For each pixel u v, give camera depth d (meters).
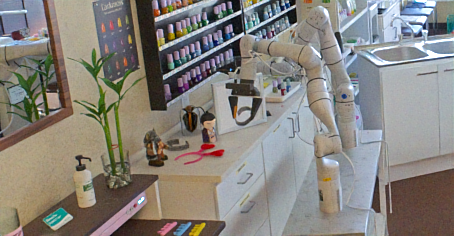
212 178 2.613
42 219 2.187
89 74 2.482
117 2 2.655
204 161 2.754
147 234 2.443
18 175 2.124
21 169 2.137
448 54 4.945
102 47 2.557
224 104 3.055
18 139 2.095
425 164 4.635
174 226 2.496
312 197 2.785
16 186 2.115
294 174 3.566
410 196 4.328
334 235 2.485
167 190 2.654
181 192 2.648
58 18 2.311
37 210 2.209
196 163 2.735
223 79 3.642
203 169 2.673
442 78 4.483
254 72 2.907
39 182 2.219
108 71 2.596
